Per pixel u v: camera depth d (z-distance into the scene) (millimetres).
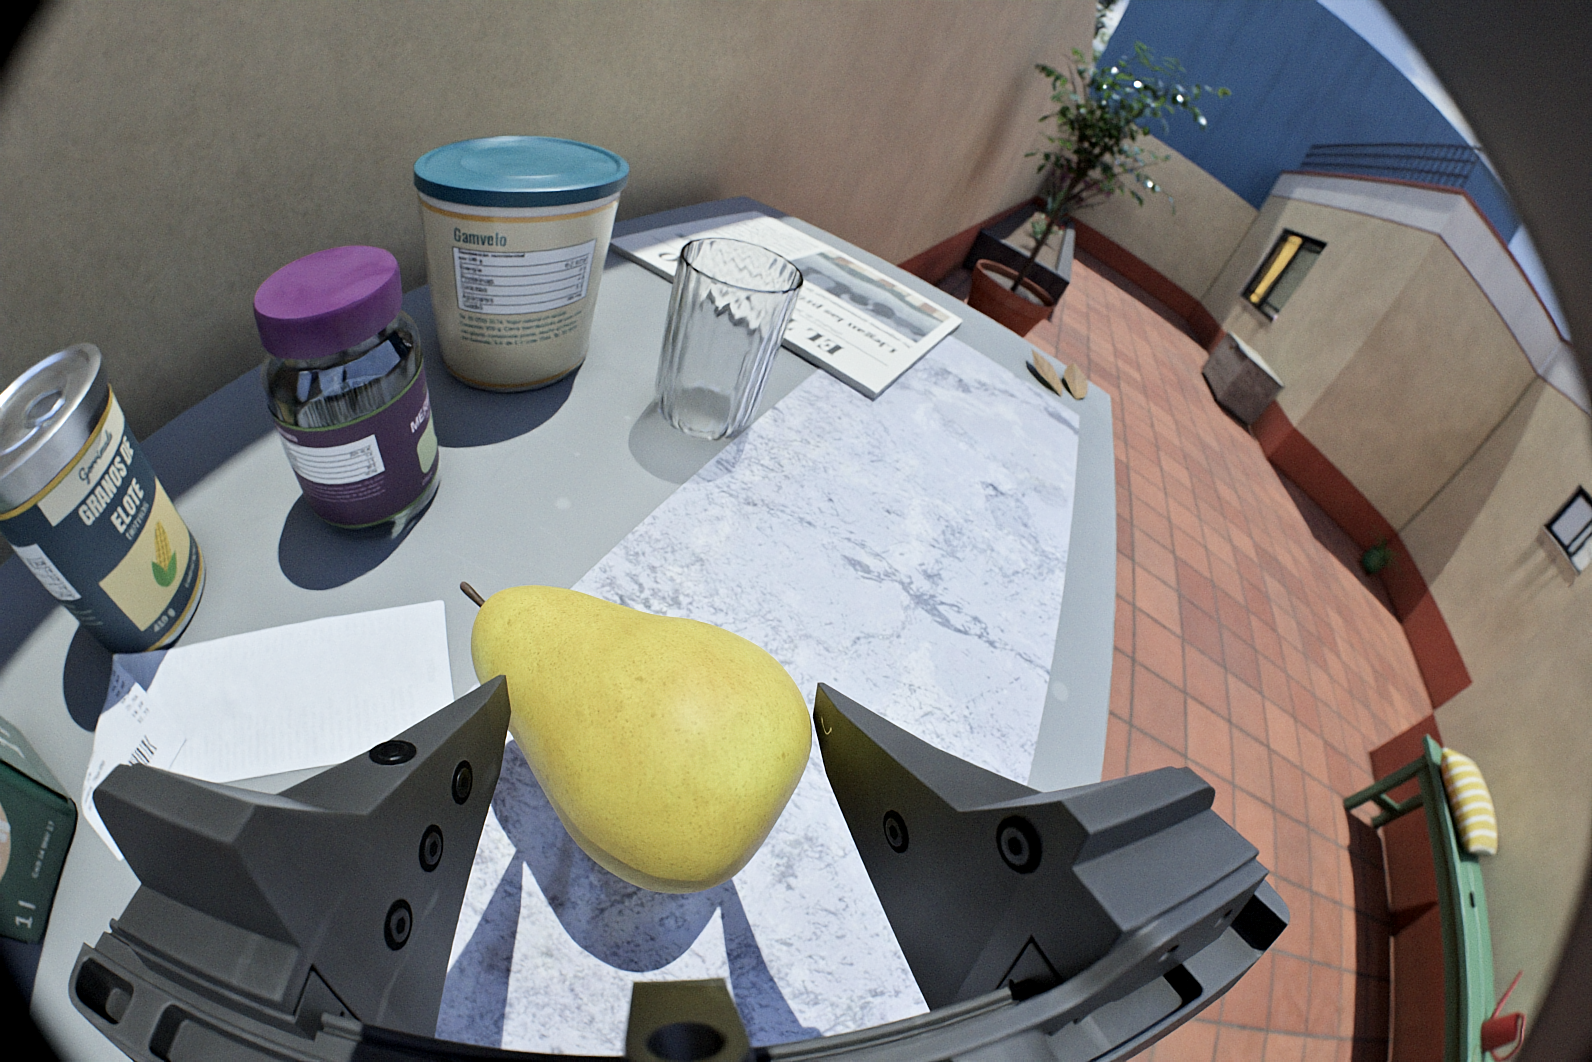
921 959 76
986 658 270
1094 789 59
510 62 285
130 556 88
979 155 2025
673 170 561
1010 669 271
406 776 58
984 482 377
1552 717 742
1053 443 460
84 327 94
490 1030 97
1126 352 3923
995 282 2305
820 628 249
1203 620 1797
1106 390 3036
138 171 89
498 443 252
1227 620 1867
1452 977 504
